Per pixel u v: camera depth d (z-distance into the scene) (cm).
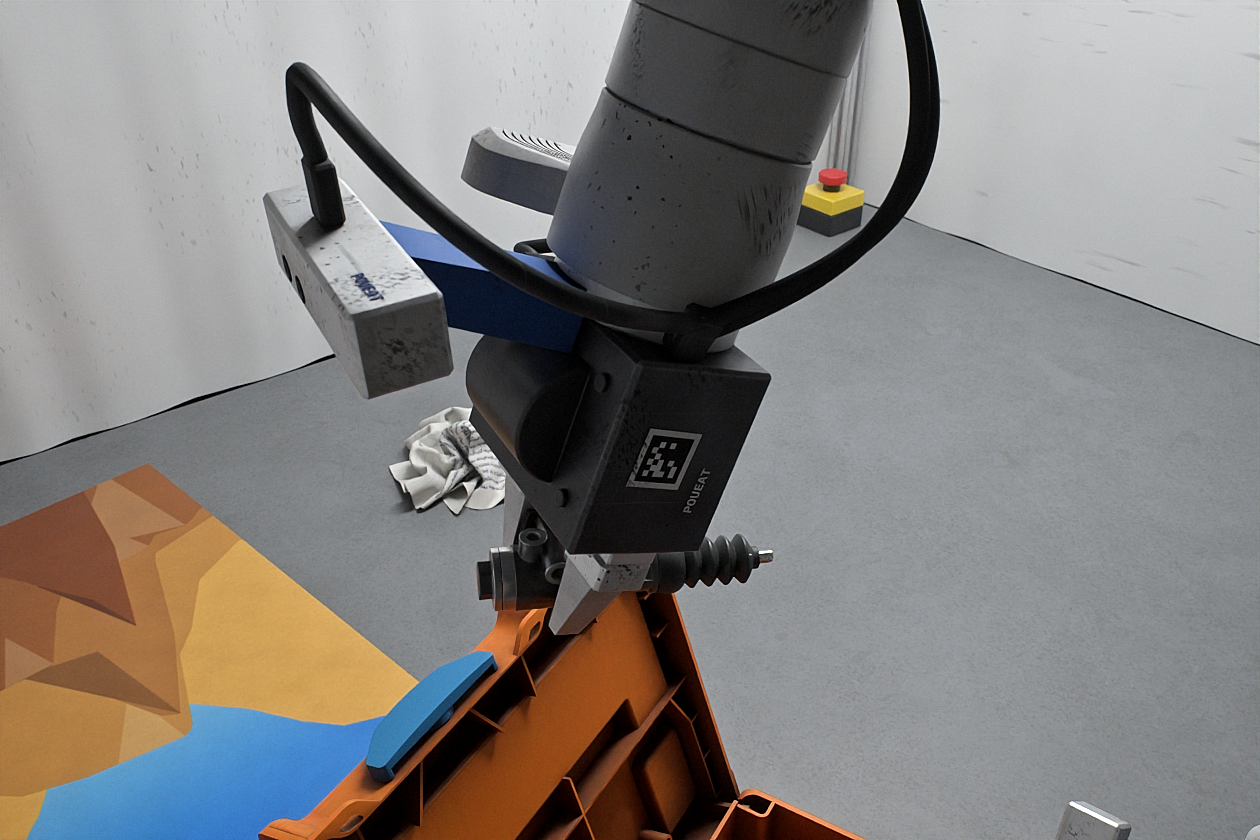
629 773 59.5
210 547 92.1
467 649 81.5
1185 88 120.8
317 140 28.7
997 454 104.2
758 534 93.5
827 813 68.8
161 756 72.8
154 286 106.0
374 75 111.1
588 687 54.5
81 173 97.2
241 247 109.3
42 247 97.6
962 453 104.3
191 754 73.0
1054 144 135.2
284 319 115.8
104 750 73.3
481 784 48.0
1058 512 96.2
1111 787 70.5
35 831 67.8
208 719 75.6
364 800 41.0
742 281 32.2
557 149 37.6
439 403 112.6
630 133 30.8
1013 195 142.2
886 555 91.0
